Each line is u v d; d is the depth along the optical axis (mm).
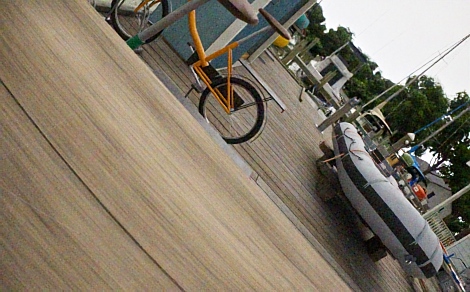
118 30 2154
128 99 184
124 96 183
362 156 3091
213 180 200
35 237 92
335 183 3381
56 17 177
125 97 183
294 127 4654
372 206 2489
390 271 3844
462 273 6912
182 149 196
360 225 4063
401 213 2336
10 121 110
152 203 145
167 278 123
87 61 175
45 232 95
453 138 34686
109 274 104
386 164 4436
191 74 2807
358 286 2638
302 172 3488
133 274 112
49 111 129
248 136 2191
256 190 239
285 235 228
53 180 110
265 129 3442
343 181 2959
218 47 2699
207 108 2579
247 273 165
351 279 2614
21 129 112
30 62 137
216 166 215
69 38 175
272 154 3085
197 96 2574
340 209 3763
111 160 142
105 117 157
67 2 199
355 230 3720
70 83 151
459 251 7642
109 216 121
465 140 32210
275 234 217
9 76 121
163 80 933
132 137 164
